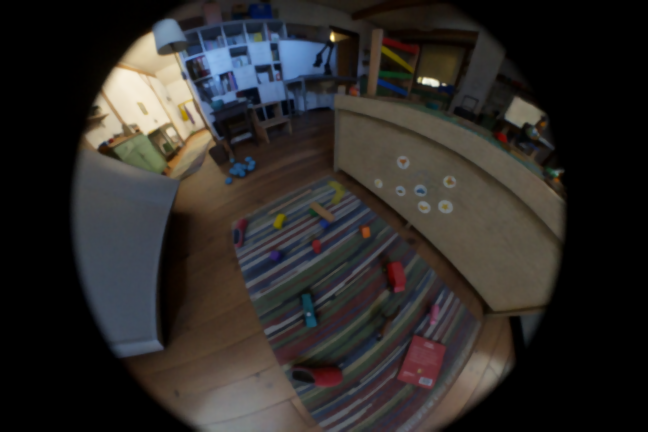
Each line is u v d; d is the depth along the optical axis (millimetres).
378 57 352
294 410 192
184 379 191
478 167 230
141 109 1084
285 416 174
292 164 1073
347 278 495
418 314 368
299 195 781
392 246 565
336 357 314
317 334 370
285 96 2025
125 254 235
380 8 906
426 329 325
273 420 159
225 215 753
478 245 296
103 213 200
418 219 524
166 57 1077
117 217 258
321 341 354
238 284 492
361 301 434
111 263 171
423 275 461
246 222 681
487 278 274
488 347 187
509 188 161
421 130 326
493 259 247
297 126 1854
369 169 660
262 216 723
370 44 2022
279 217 662
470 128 298
